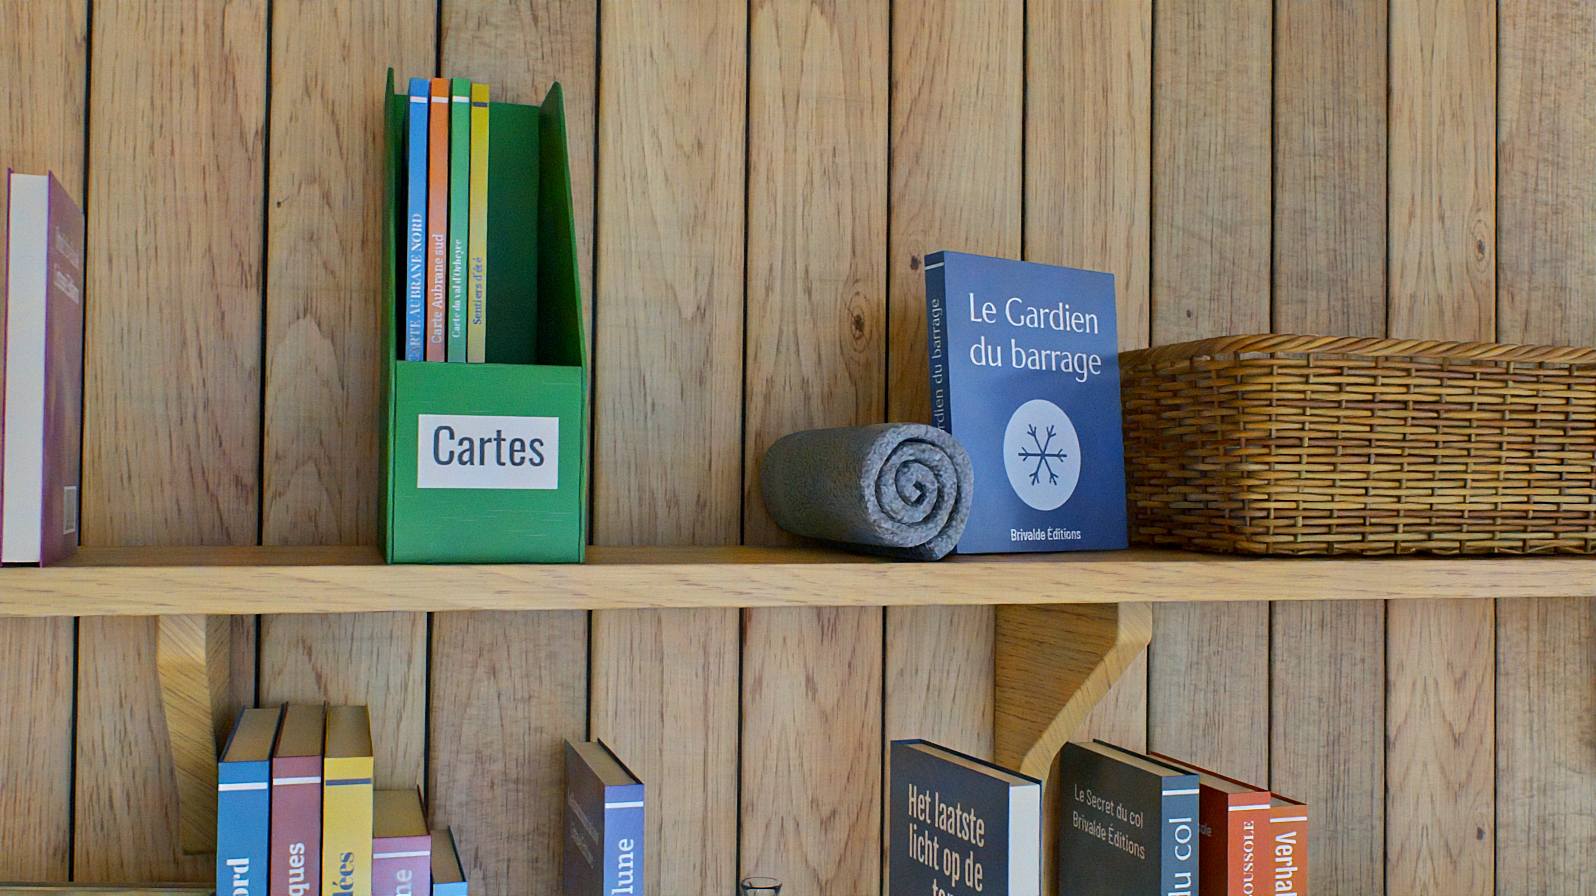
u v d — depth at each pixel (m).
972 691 1.030
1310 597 0.861
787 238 0.997
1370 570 0.873
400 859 0.776
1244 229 1.095
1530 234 1.168
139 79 0.886
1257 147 1.099
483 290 0.784
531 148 0.936
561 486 0.751
